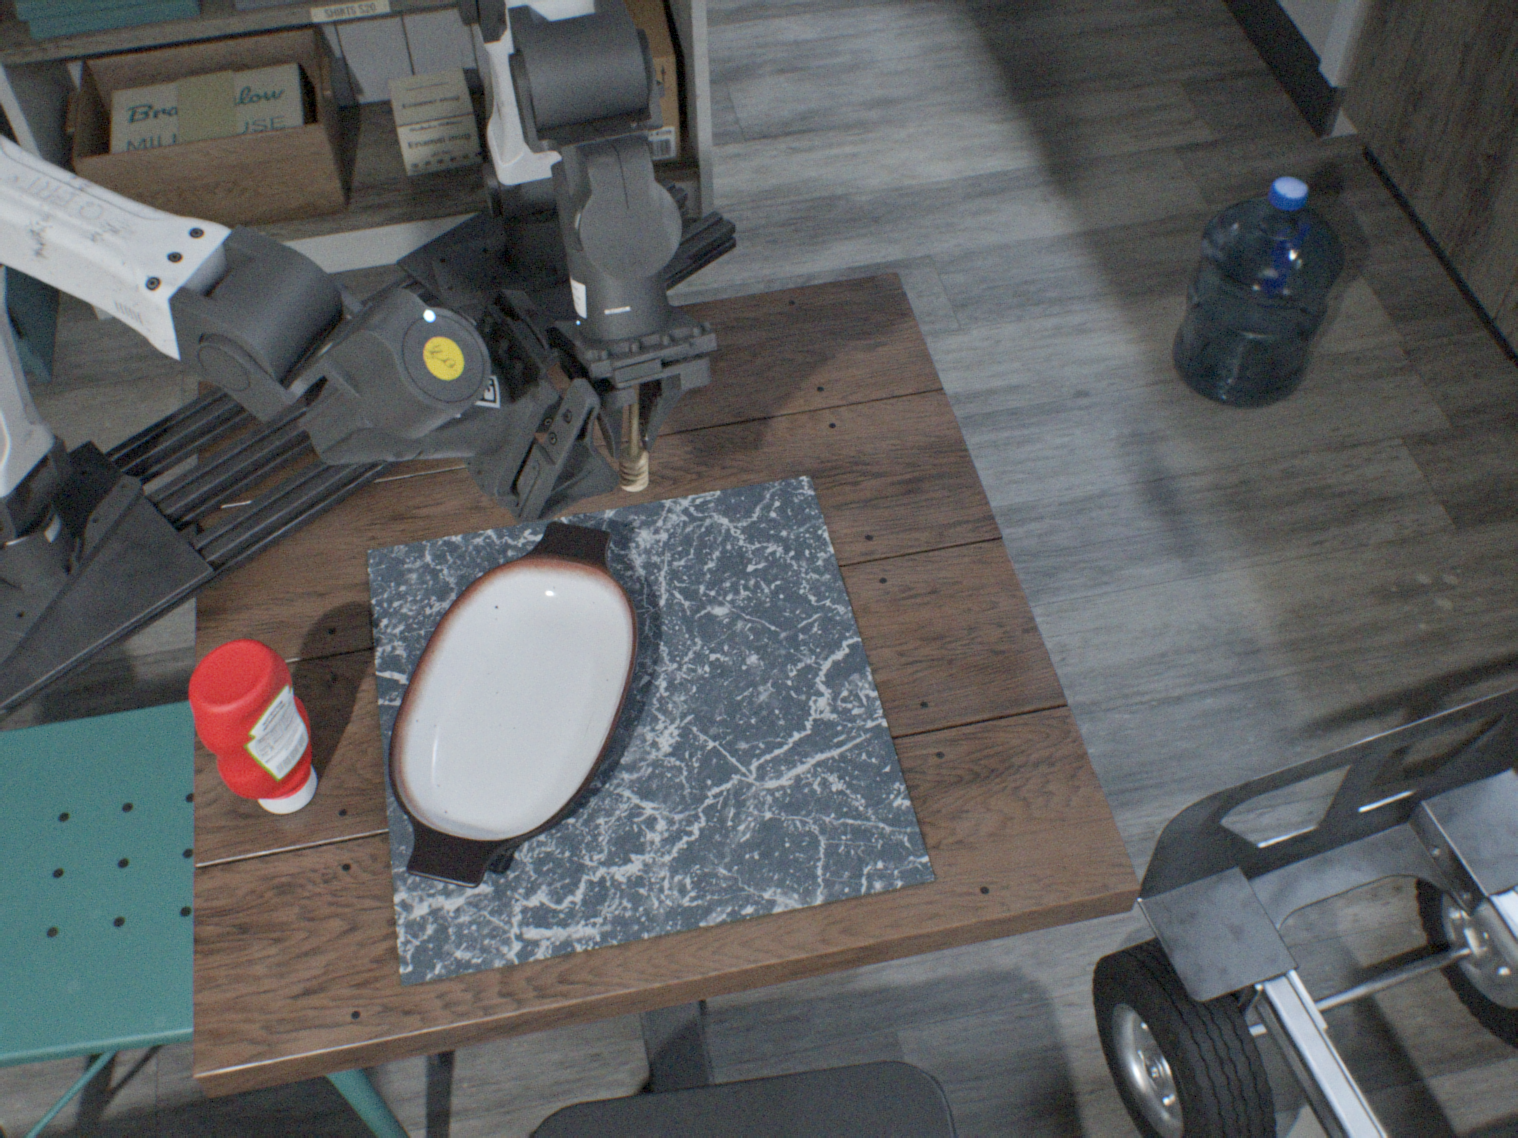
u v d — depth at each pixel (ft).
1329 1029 5.977
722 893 3.680
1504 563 7.310
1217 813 4.956
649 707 3.997
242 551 4.289
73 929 4.715
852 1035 6.007
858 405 4.628
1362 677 6.944
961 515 4.367
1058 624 7.154
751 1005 6.089
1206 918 5.267
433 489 4.465
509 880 3.712
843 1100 4.357
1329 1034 5.965
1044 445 7.815
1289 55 9.384
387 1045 3.511
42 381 8.213
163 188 8.056
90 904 4.764
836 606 4.178
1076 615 7.182
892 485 4.438
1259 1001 5.220
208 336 2.807
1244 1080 5.099
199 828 3.821
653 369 3.155
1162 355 8.178
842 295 4.916
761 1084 4.389
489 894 3.691
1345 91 8.993
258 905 3.693
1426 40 7.946
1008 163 9.152
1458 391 7.981
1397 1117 5.768
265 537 4.317
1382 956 6.151
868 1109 4.340
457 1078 5.936
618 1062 5.962
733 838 3.767
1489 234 7.716
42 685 4.037
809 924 3.637
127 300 2.864
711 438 4.561
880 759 3.891
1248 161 9.122
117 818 4.943
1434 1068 5.875
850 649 4.093
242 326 2.767
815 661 4.072
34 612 4.037
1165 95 9.517
